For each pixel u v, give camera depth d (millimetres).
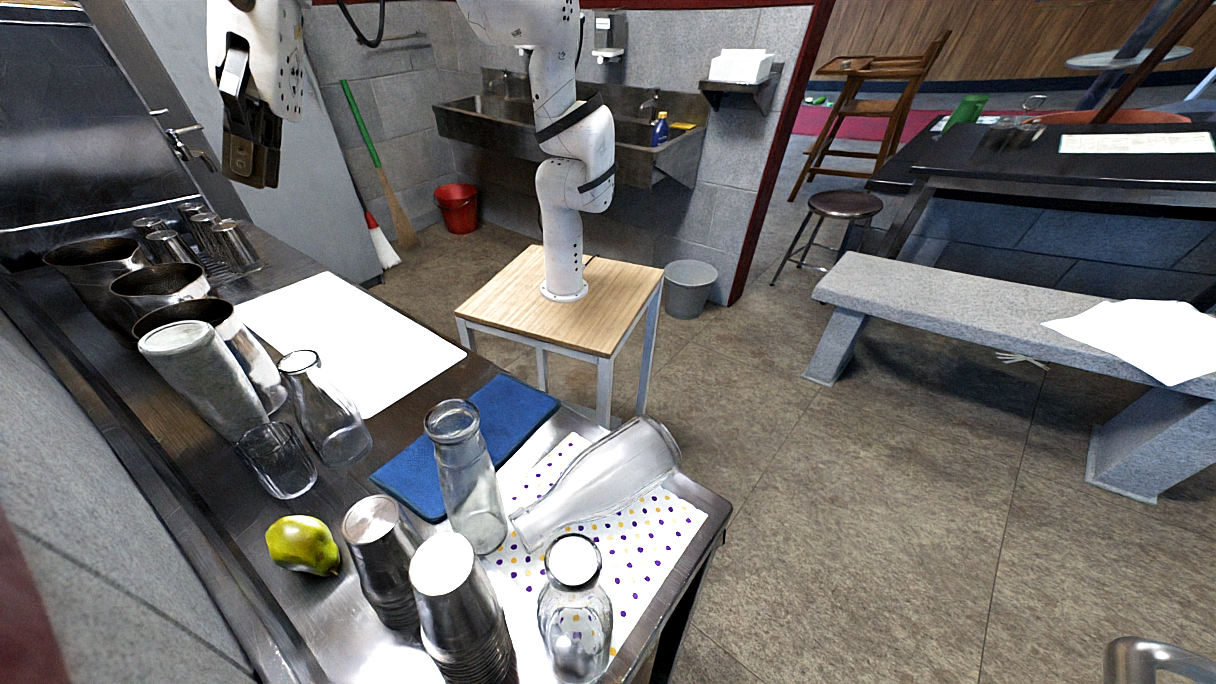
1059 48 4806
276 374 819
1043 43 4842
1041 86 4955
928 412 1922
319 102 2222
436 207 3484
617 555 595
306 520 580
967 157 1896
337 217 2476
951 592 1412
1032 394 1982
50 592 244
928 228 2565
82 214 1271
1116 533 1554
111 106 1236
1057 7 4718
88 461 500
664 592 561
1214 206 1605
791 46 1826
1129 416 1718
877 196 2624
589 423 769
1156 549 1521
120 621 282
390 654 525
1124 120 2635
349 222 2532
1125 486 1638
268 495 689
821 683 1245
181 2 1825
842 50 5626
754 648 1299
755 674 1256
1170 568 1483
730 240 2338
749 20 1870
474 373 877
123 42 1968
